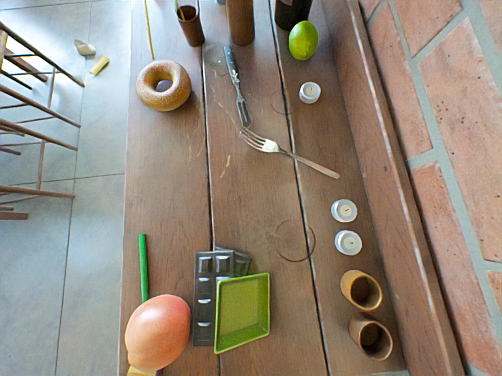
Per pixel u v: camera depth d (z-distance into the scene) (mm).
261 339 287
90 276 1144
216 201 332
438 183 226
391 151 264
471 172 191
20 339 1078
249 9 335
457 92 195
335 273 305
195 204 331
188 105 373
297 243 316
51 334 1081
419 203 255
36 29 1546
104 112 1378
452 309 226
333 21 377
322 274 305
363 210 326
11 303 1118
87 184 1266
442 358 216
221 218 326
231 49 388
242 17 341
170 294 301
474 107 182
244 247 315
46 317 1100
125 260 313
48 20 1564
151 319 233
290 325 290
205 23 415
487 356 195
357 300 295
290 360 281
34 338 1078
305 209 327
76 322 1093
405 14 245
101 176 1277
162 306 249
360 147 331
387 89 291
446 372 213
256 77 384
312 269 309
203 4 426
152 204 332
